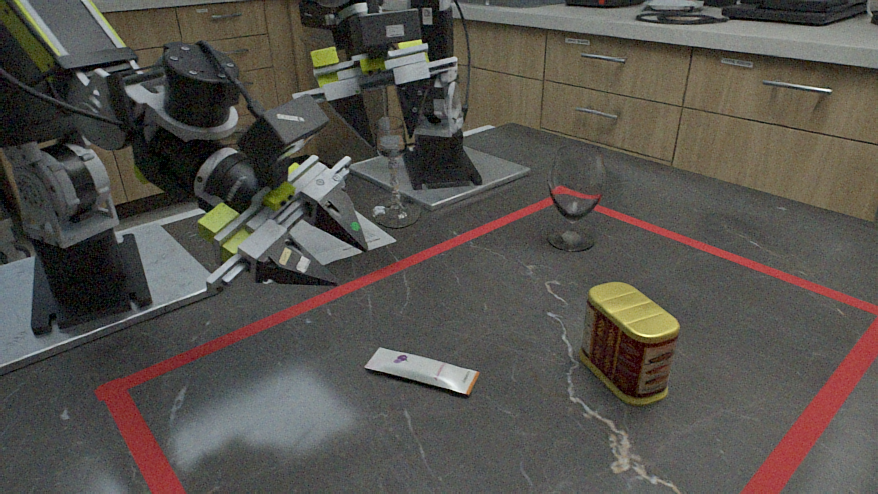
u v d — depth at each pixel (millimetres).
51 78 561
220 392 599
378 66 683
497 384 604
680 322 695
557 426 551
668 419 557
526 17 1720
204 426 558
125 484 500
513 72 1858
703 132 1467
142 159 543
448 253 853
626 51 1549
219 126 532
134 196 2557
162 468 514
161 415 571
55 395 599
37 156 645
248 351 658
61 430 556
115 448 535
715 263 816
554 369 623
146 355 654
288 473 507
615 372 581
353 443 536
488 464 513
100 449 534
